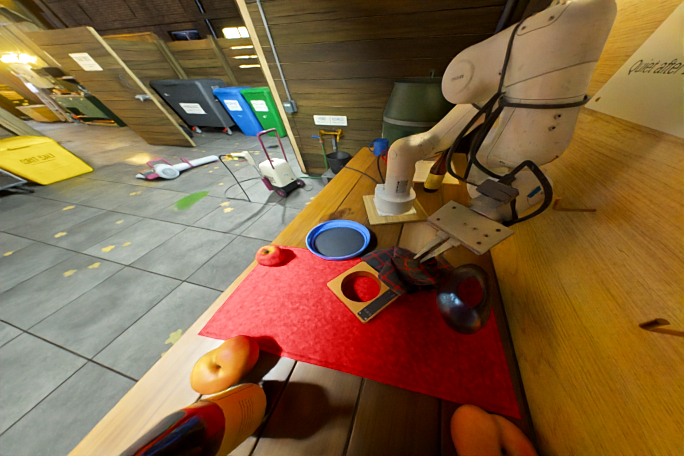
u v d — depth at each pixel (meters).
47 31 2.342
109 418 0.272
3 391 0.903
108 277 1.392
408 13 1.192
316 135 2.118
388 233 0.555
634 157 0.225
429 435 0.252
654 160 0.205
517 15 1.048
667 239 0.179
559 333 0.255
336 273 0.449
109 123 5.213
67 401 0.870
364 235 0.534
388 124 1.290
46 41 2.449
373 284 0.423
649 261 0.187
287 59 1.556
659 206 0.191
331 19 1.293
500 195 0.229
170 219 1.917
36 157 2.432
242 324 0.364
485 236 0.297
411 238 0.537
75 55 2.530
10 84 5.597
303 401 0.281
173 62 3.798
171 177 2.591
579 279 0.248
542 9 0.819
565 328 0.249
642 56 0.247
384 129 1.366
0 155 2.216
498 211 0.290
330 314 0.374
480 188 0.244
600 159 0.266
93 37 2.299
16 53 4.489
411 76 1.456
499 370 0.301
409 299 0.395
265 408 0.256
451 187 0.751
